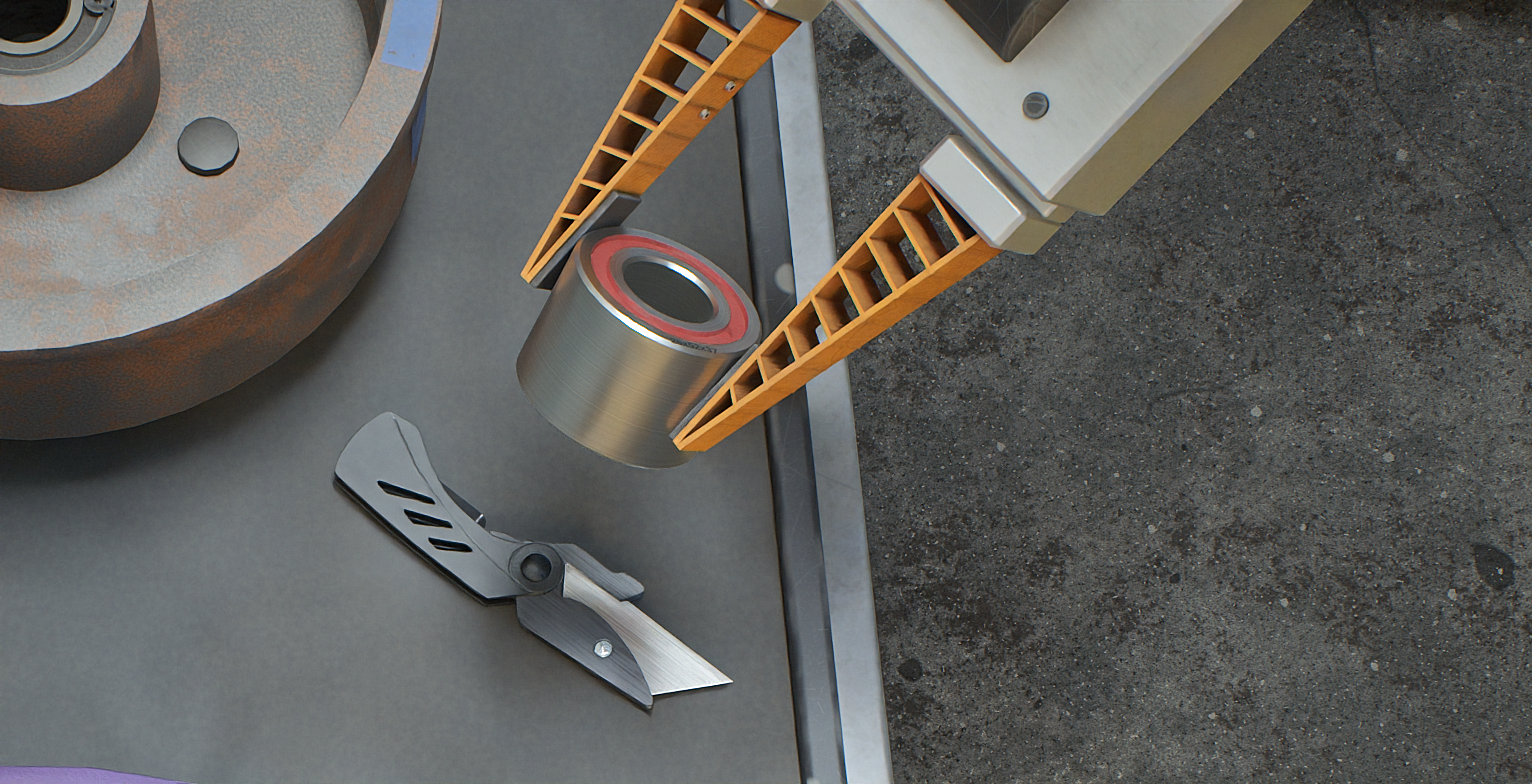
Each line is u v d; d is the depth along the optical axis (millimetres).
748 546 1123
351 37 1142
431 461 1133
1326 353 2208
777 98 1228
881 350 2210
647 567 1121
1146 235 2235
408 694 1107
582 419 968
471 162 1169
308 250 1049
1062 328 2214
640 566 1121
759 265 1148
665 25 962
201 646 1112
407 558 1122
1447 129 2259
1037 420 2193
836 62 2278
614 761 1099
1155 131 926
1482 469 2184
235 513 1128
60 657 1111
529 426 1137
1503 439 2191
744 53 961
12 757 1100
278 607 1117
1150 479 2179
